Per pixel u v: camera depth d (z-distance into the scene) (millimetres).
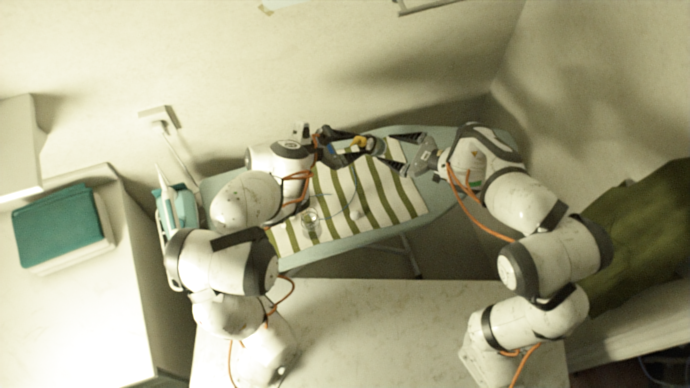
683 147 1142
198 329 1610
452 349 1587
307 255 1590
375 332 1607
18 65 1171
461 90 1903
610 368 2304
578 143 1516
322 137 1403
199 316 1009
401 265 2489
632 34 1189
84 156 1538
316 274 2471
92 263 1558
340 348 1588
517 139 1867
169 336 1745
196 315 1014
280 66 1464
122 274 1545
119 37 1194
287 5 1269
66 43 1161
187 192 1623
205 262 962
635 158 1301
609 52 1279
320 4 1304
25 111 1228
